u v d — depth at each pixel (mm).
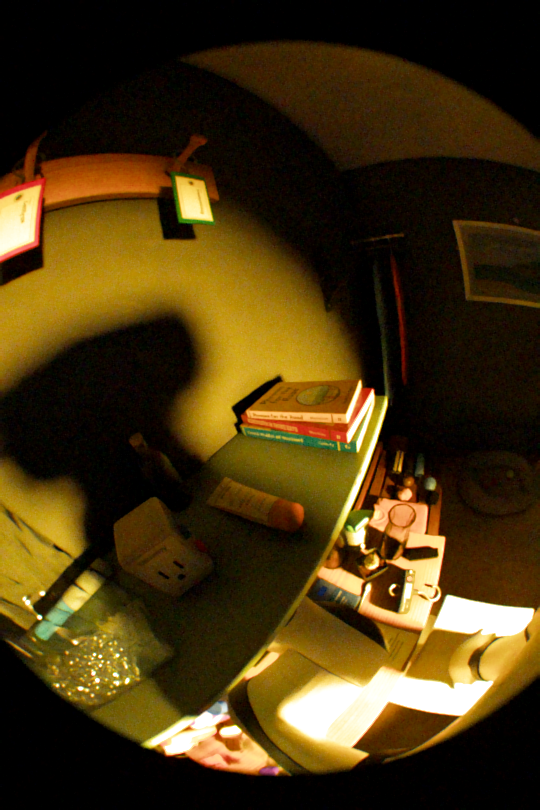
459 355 1141
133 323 184
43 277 78
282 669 83
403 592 326
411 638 220
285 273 412
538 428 876
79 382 140
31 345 87
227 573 133
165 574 101
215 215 238
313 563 131
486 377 1073
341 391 275
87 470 147
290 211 404
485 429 1226
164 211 169
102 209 100
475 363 1088
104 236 120
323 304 579
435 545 425
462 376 1193
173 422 242
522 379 875
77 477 136
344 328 738
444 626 221
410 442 1714
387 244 405
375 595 367
